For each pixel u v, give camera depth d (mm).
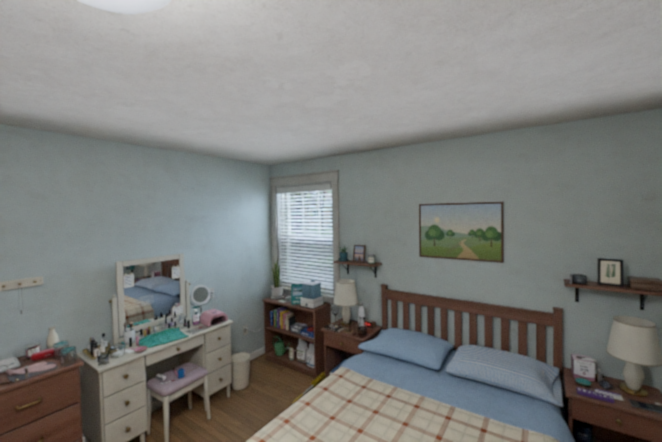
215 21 980
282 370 3478
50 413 1881
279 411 2765
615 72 1412
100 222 2473
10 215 2056
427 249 2835
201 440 2429
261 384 3203
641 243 2020
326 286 3590
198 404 2888
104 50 1140
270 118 2006
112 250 2542
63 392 1918
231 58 1217
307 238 3714
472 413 1826
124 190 2614
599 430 2164
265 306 3715
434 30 1053
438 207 2763
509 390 2068
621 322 1927
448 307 2703
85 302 2393
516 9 949
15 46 1102
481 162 2554
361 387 2116
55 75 1335
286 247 3924
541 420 1727
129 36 1054
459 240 2670
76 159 2345
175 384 2439
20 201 2095
